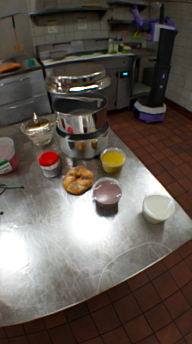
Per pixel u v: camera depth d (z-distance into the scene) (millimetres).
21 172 483
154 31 1465
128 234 344
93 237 342
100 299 919
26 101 1736
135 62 1986
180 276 978
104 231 351
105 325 808
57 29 1885
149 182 441
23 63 1787
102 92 2071
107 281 281
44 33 1859
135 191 422
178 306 845
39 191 432
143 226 355
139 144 1969
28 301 255
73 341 738
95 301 911
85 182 414
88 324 815
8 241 337
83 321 828
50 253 320
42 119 544
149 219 345
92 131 442
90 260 310
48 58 1727
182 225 350
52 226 362
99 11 1869
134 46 2443
